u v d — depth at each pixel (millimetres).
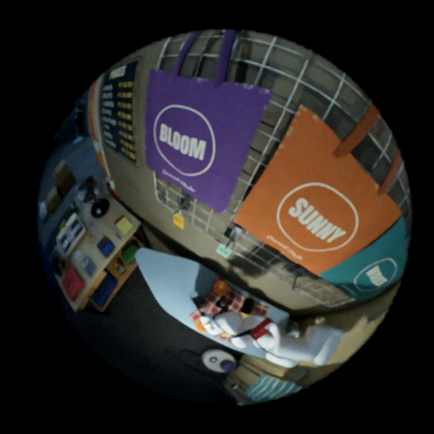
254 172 395
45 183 1565
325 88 172
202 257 1039
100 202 1083
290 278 684
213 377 1088
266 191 348
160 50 206
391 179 148
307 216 322
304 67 150
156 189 708
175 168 439
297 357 305
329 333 321
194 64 247
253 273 831
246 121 260
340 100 171
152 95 286
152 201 861
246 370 978
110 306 1270
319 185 265
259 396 327
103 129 611
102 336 978
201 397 795
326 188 258
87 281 760
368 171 230
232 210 567
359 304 533
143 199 916
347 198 240
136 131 510
